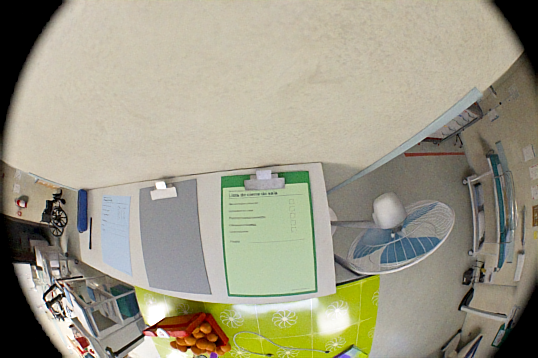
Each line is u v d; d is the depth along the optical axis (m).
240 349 0.433
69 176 0.220
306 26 0.088
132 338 0.650
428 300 1.081
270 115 0.209
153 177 0.385
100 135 0.147
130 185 0.395
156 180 0.401
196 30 0.077
